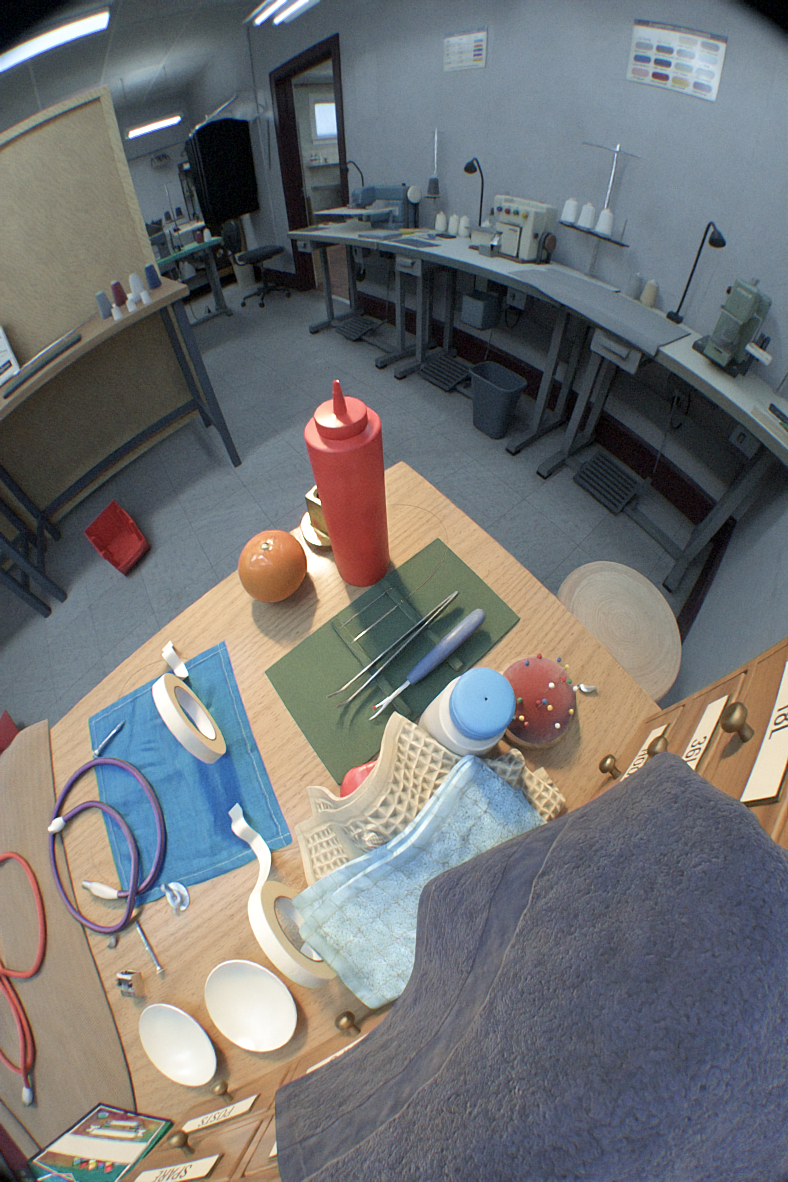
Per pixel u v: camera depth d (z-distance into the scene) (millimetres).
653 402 1254
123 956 191
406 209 1392
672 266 865
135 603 1283
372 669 313
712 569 1153
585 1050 55
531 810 219
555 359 1289
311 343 2250
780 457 643
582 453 1660
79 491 1500
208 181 1843
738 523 1216
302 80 2120
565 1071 52
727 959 50
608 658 324
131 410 1475
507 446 1616
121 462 1597
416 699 307
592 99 539
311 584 363
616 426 1553
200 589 1307
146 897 221
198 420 1853
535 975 92
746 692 155
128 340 1223
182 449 1728
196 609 351
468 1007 103
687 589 1294
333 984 203
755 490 1109
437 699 239
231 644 334
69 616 1257
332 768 281
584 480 1479
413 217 1470
